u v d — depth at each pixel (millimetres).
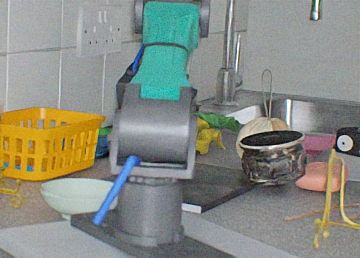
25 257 870
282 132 1251
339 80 2239
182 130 868
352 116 2133
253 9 2302
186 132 868
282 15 2274
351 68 2223
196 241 887
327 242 1002
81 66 1544
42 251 861
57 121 1350
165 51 975
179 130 868
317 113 2166
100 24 1568
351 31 2211
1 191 1075
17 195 1068
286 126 1344
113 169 869
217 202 1133
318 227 966
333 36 2230
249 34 2316
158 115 872
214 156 1446
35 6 1390
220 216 1086
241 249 903
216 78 2148
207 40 2064
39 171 1199
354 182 1314
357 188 1277
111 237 888
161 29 1017
